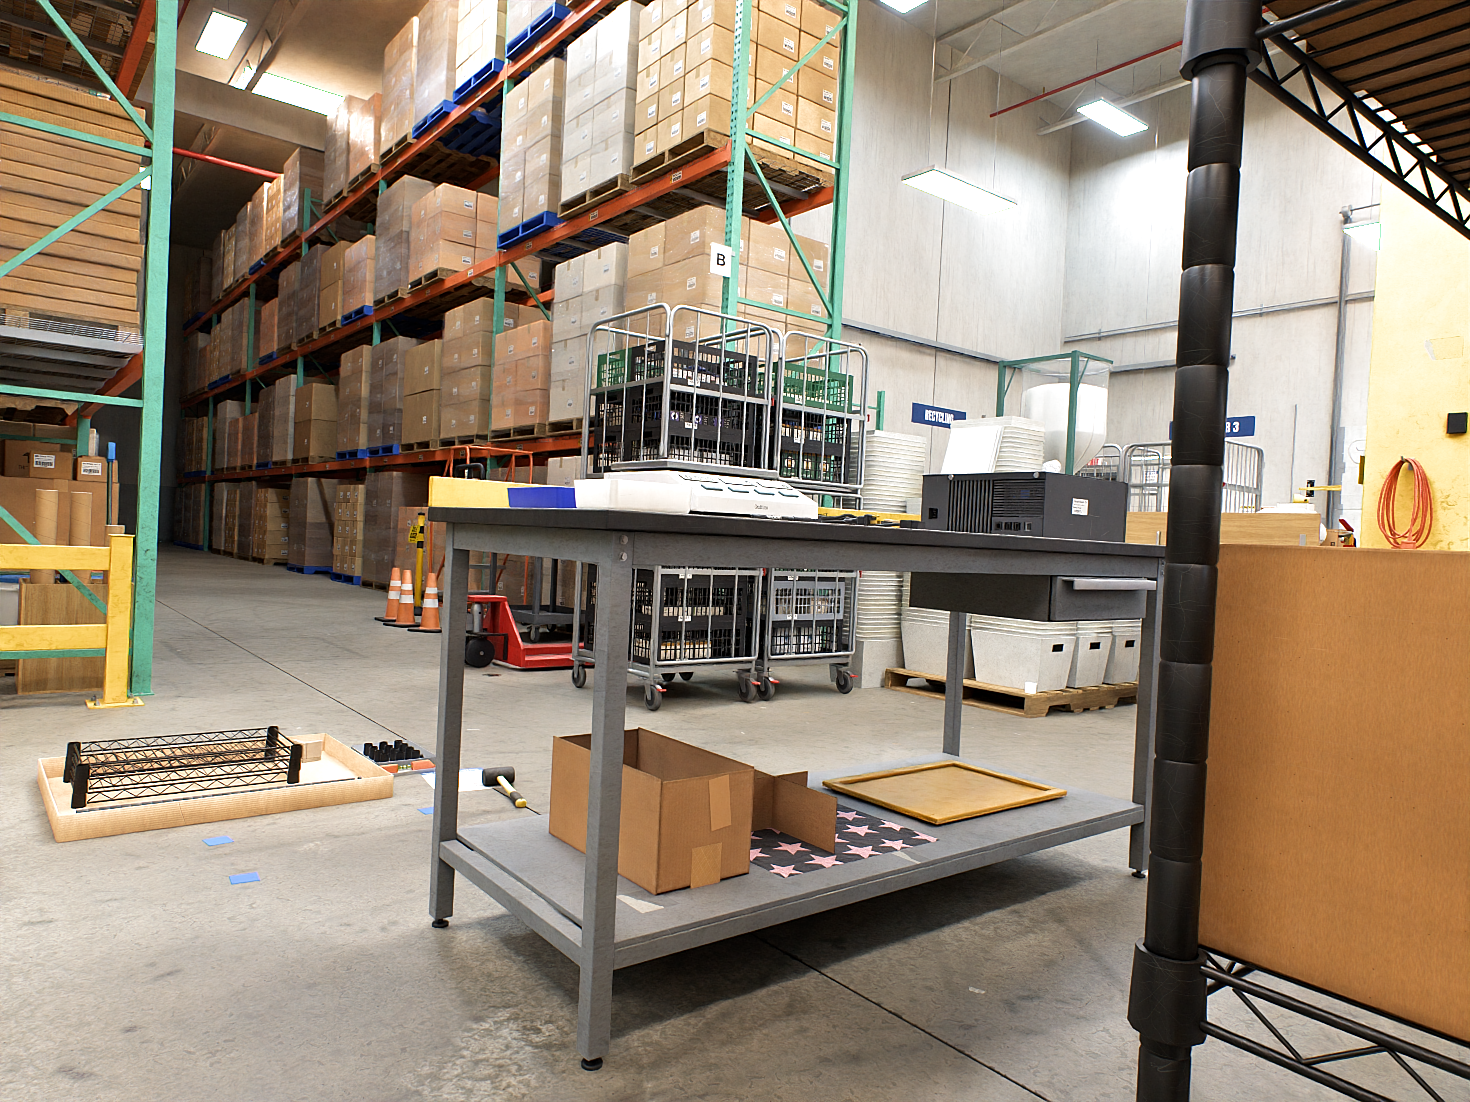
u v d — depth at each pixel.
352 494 12.680
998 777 2.740
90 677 4.478
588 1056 1.523
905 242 13.205
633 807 1.820
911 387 13.403
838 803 2.437
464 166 12.047
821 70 7.211
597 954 1.524
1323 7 0.454
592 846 1.531
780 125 6.992
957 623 3.078
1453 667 0.425
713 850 1.828
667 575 4.721
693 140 6.775
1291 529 5.449
